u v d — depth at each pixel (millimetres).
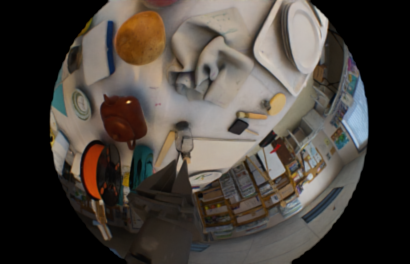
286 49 133
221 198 2619
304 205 1159
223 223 1876
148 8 54
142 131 166
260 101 258
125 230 1467
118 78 122
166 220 59
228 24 108
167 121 228
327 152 1401
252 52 155
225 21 104
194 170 470
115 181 190
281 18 77
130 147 168
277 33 118
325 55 590
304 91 1337
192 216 62
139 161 215
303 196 1348
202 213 2491
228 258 584
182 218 56
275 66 180
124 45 61
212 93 188
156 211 63
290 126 2159
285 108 315
